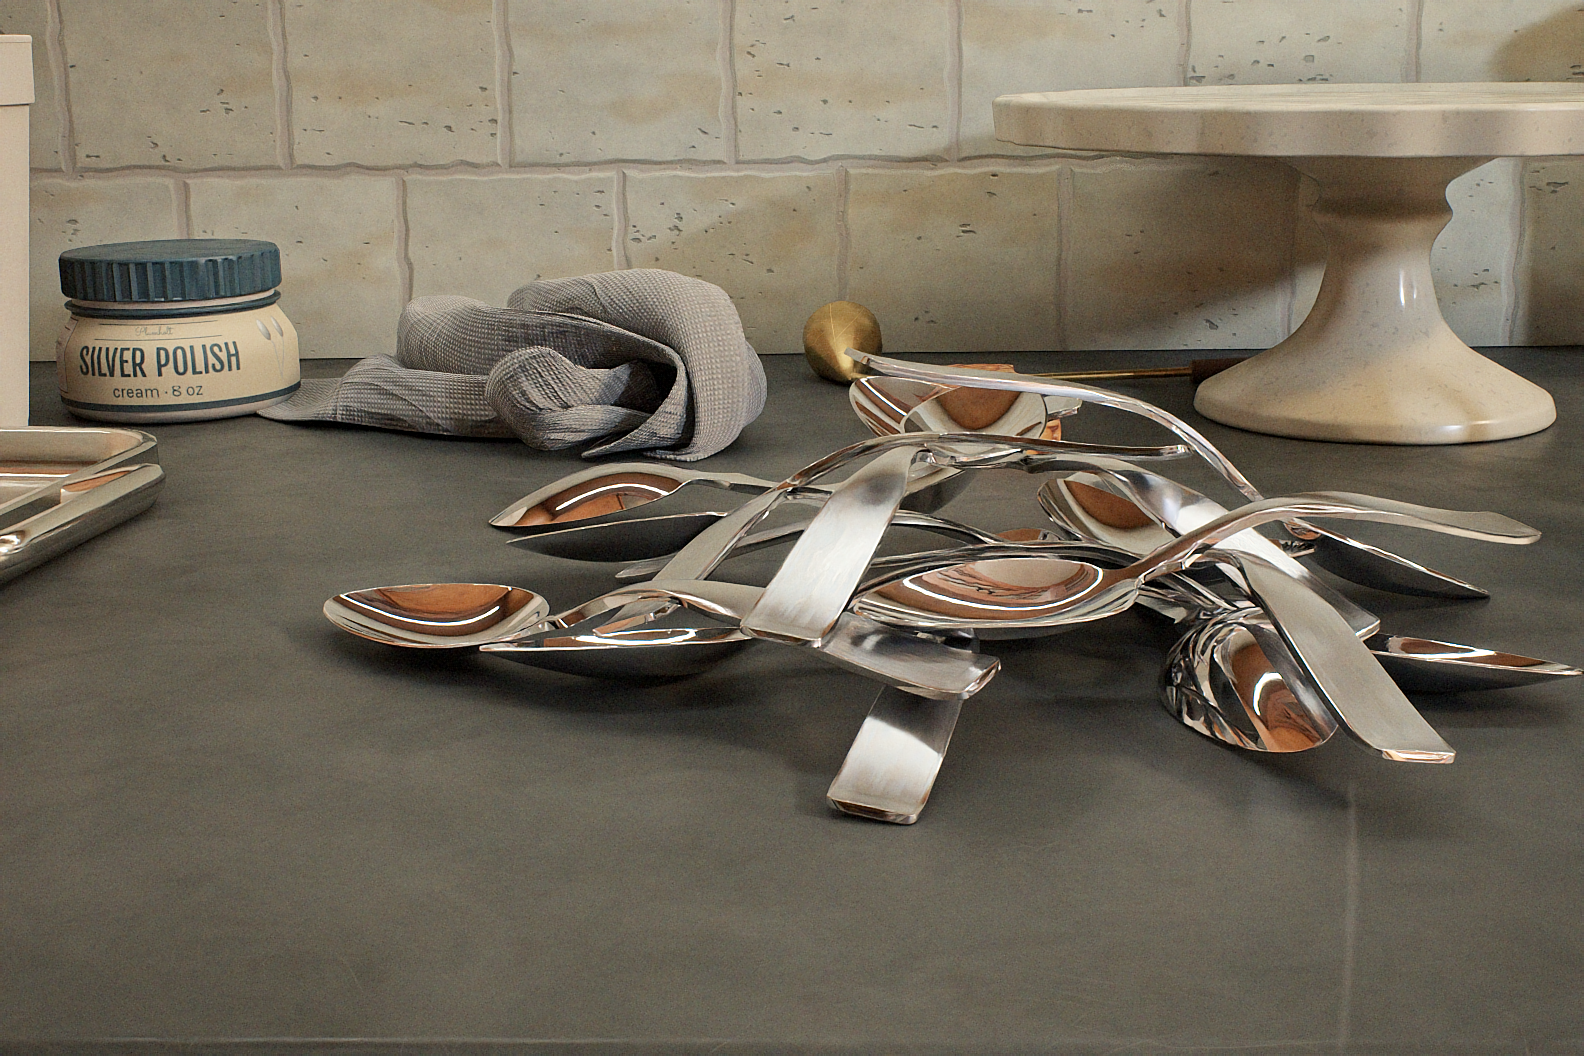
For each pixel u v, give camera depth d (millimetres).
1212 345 889
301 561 547
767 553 547
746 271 888
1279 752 379
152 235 893
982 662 388
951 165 874
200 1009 292
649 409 703
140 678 447
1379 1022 282
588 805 368
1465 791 368
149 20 870
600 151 877
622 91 871
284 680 444
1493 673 405
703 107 871
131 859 347
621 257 888
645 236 886
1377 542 549
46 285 900
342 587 520
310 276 895
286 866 342
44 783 383
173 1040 283
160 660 460
